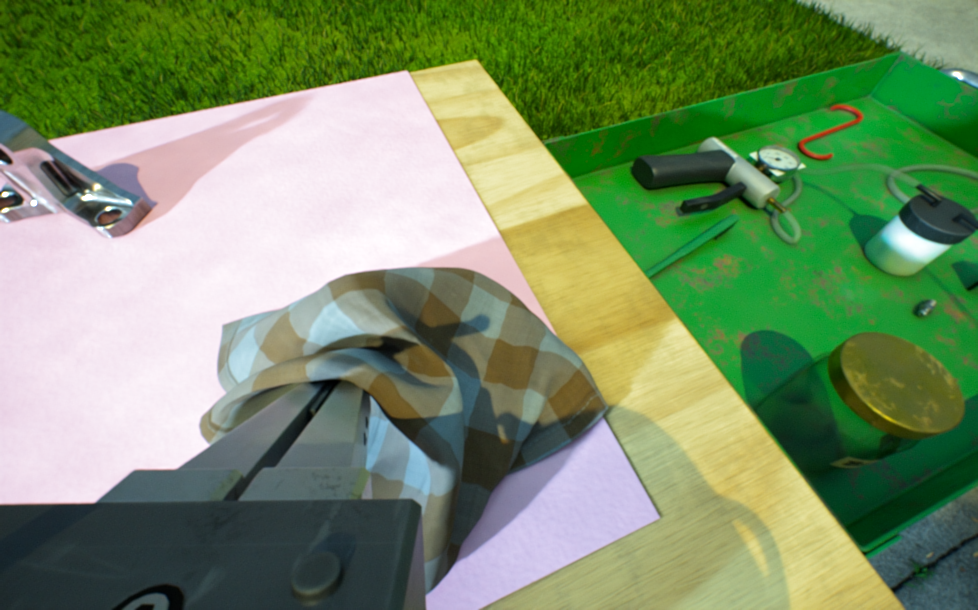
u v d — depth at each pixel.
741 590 0.156
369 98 0.353
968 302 0.461
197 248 0.255
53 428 0.191
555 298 0.234
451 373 0.142
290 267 0.246
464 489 0.166
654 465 0.182
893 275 0.483
